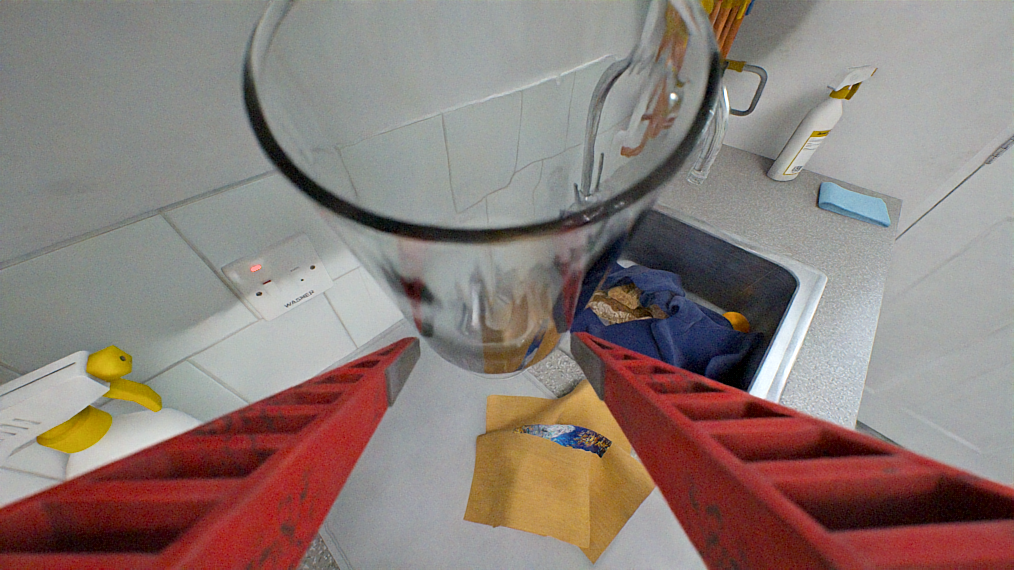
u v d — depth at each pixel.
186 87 0.238
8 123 0.192
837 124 0.868
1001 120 0.685
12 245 0.218
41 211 0.220
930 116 0.751
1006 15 0.619
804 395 0.471
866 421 1.306
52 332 0.250
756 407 0.053
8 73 0.183
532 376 0.489
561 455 0.360
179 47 0.225
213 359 0.357
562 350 0.519
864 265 0.665
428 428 0.435
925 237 0.925
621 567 0.339
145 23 0.209
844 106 0.842
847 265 0.665
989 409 1.016
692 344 0.672
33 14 0.179
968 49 0.669
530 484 0.353
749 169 0.945
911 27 0.706
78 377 0.202
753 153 1.018
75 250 0.236
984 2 0.629
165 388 0.336
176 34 0.221
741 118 1.009
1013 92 0.658
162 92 0.231
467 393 0.469
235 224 0.303
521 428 0.390
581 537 0.333
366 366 0.084
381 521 0.365
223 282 0.322
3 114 0.189
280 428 0.054
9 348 0.237
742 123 1.014
